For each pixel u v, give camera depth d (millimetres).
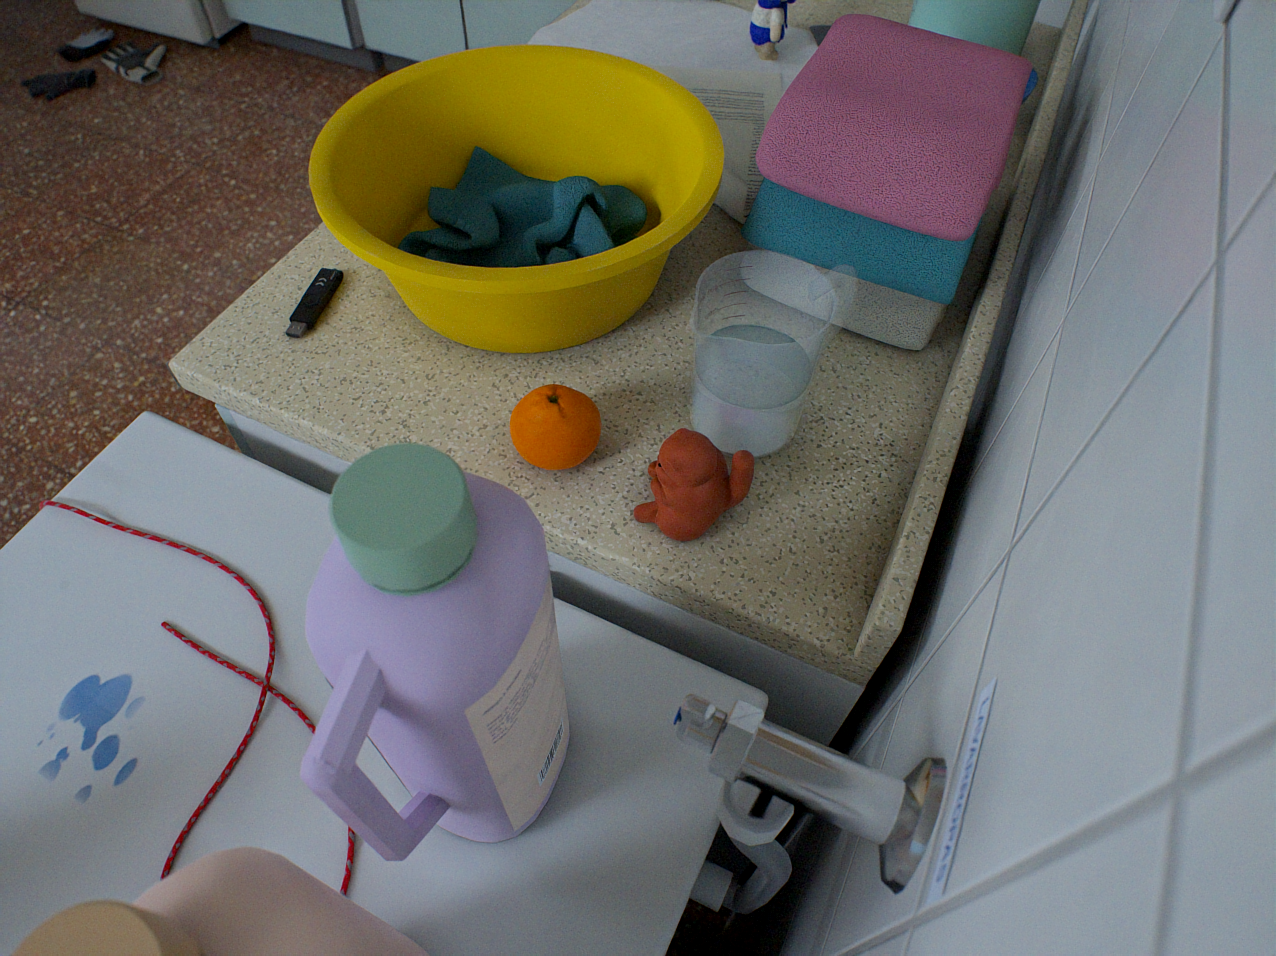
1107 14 798
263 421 616
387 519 257
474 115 705
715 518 529
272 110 2415
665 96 654
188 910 224
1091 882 149
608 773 477
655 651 521
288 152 2287
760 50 891
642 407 600
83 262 2009
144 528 568
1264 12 250
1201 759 129
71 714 489
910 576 464
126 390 1764
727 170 740
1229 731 124
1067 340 384
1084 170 547
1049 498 301
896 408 603
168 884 232
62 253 2029
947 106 576
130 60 2523
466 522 267
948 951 211
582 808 465
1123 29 617
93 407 1735
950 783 279
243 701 497
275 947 225
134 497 583
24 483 1616
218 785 465
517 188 688
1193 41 344
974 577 387
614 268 531
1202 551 159
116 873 438
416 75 664
